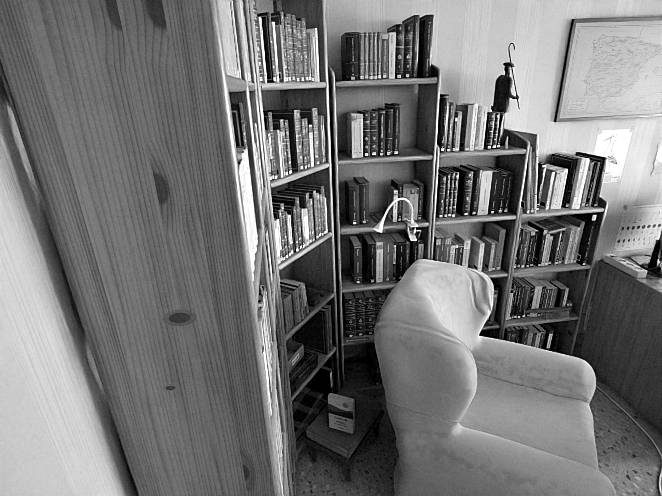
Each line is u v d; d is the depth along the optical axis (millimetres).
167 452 656
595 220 2155
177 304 558
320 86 1622
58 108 448
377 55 1710
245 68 841
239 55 827
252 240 773
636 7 1980
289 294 1696
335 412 1845
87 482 566
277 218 1540
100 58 436
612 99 2130
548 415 1625
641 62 2074
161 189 497
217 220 521
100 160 475
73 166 473
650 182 2365
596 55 2029
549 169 2053
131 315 555
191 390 616
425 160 1956
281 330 1625
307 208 1706
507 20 1922
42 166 469
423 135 1953
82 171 477
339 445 1800
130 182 489
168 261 533
